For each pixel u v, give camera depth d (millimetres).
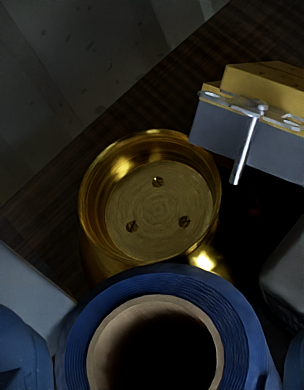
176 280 183
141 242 261
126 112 328
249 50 325
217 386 168
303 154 221
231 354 171
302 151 221
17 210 321
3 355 98
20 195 324
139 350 211
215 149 234
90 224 257
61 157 326
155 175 271
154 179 270
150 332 205
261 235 270
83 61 356
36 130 359
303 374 102
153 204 266
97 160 263
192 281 181
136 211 267
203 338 216
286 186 293
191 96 322
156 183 269
